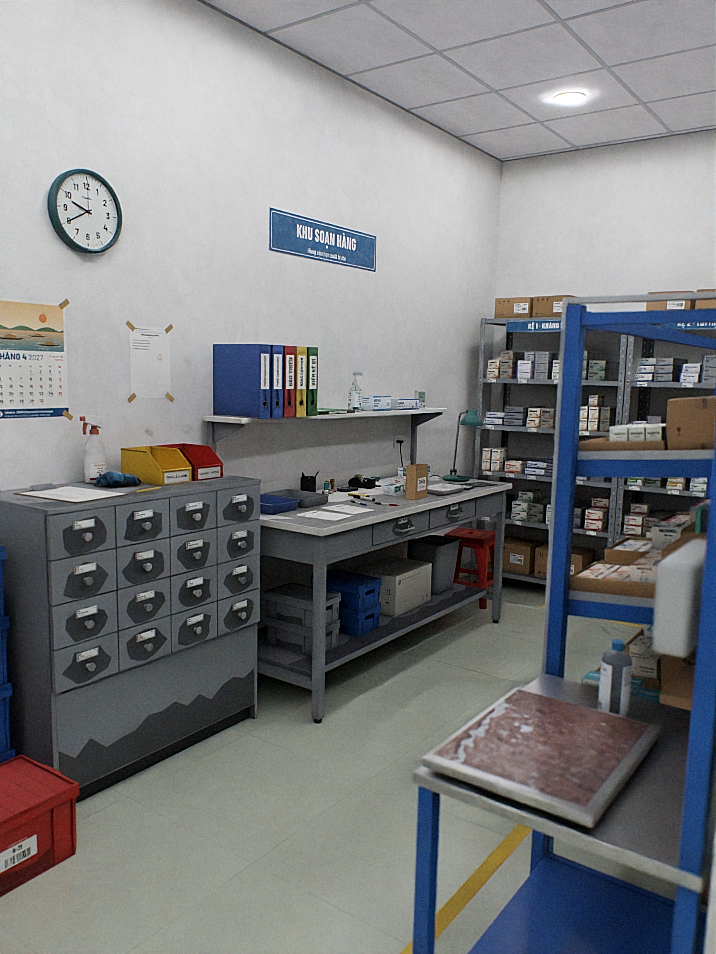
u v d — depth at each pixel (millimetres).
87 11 2822
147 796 2689
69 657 2498
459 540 4601
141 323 3153
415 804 2675
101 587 2572
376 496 3963
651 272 5032
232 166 3470
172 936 2029
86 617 2536
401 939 2035
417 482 3863
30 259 2740
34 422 2814
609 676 1821
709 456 1853
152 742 2847
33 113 2695
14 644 2579
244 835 2476
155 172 3135
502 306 5212
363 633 3803
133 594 2683
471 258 5338
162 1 3081
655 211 4980
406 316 4747
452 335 5230
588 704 1902
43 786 2320
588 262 5264
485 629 4533
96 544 2539
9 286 2687
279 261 3780
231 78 3413
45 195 2761
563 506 2033
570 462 2010
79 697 2569
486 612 4859
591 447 2043
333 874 2293
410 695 3581
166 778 2810
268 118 3622
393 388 4709
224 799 2681
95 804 2633
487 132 4891
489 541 5003
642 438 1974
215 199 3408
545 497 5507
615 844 1333
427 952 1597
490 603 5053
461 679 3782
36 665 2512
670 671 2276
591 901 1931
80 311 2922
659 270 5002
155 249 3173
